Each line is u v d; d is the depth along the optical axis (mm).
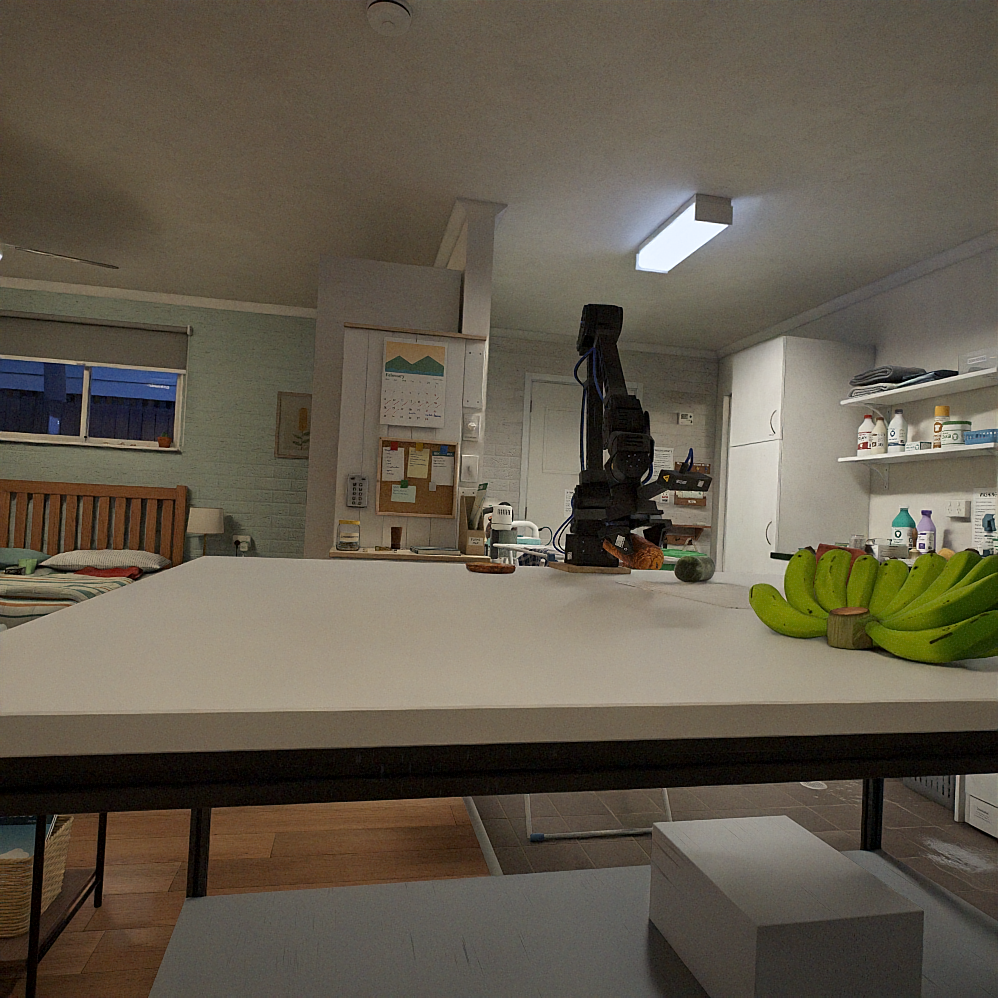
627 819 2448
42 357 4640
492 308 4746
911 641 636
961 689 535
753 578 1595
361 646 589
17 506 4565
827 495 3852
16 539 4562
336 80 2295
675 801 2628
